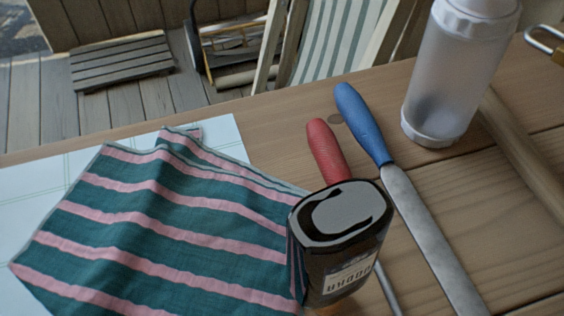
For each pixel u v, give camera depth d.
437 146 0.459
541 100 0.506
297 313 0.353
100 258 0.366
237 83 1.762
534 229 0.407
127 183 0.432
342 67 1.168
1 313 0.361
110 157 0.456
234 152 0.461
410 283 0.376
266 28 1.392
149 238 0.380
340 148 0.436
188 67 1.862
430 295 0.370
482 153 0.460
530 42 0.562
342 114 0.474
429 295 0.370
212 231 0.391
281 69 1.501
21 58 1.902
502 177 0.442
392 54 0.918
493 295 0.369
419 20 0.824
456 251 0.394
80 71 1.801
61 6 1.766
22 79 1.822
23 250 0.391
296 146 0.467
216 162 0.451
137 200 0.398
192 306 0.359
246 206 0.405
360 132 0.450
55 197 0.429
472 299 0.360
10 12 2.108
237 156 0.458
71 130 1.652
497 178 0.441
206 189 0.418
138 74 1.779
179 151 0.444
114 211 0.408
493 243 0.398
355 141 0.471
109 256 0.363
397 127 0.483
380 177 0.431
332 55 1.205
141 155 0.455
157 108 1.719
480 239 0.401
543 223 0.410
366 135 0.446
